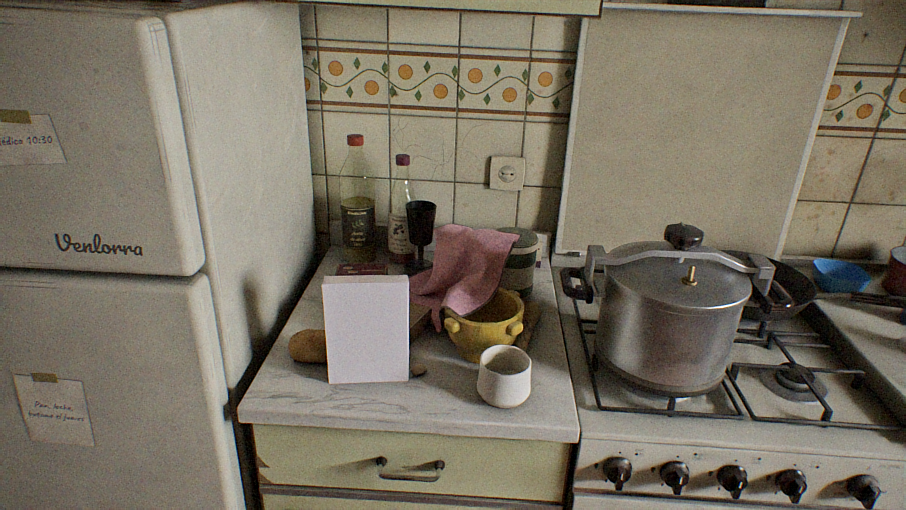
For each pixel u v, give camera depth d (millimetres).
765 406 1005
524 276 1215
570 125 1284
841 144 1306
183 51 754
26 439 954
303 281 1324
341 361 961
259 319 1068
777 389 1043
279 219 1143
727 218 1353
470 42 1245
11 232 795
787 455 929
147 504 1008
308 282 1364
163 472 975
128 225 783
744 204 1338
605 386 1033
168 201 766
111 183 758
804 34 1193
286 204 1179
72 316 849
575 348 1131
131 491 997
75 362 884
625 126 1279
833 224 1386
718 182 1321
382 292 914
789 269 1304
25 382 903
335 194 1405
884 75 1241
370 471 997
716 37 1201
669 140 1287
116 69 696
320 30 1247
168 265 807
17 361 888
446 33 1239
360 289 907
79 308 843
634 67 1230
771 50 1207
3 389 912
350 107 1314
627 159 1308
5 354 883
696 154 1297
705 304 880
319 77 1291
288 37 1140
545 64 1257
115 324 852
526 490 1001
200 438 940
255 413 920
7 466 982
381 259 1384
